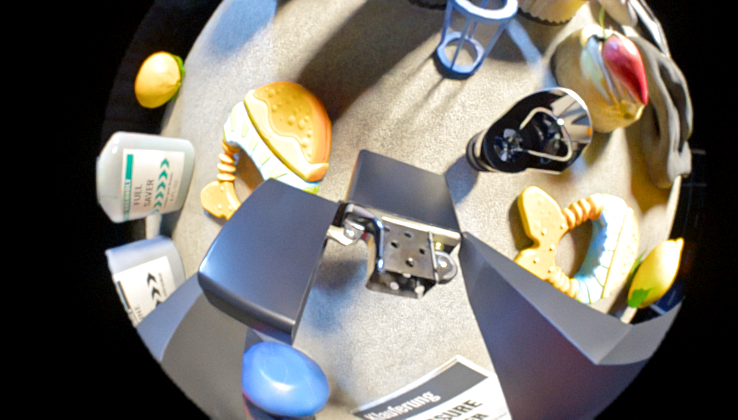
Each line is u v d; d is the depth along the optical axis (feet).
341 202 0.210
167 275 0.402
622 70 0.251
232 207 0.445
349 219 0.213
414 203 0.246
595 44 0.297
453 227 0.237
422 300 0.472
